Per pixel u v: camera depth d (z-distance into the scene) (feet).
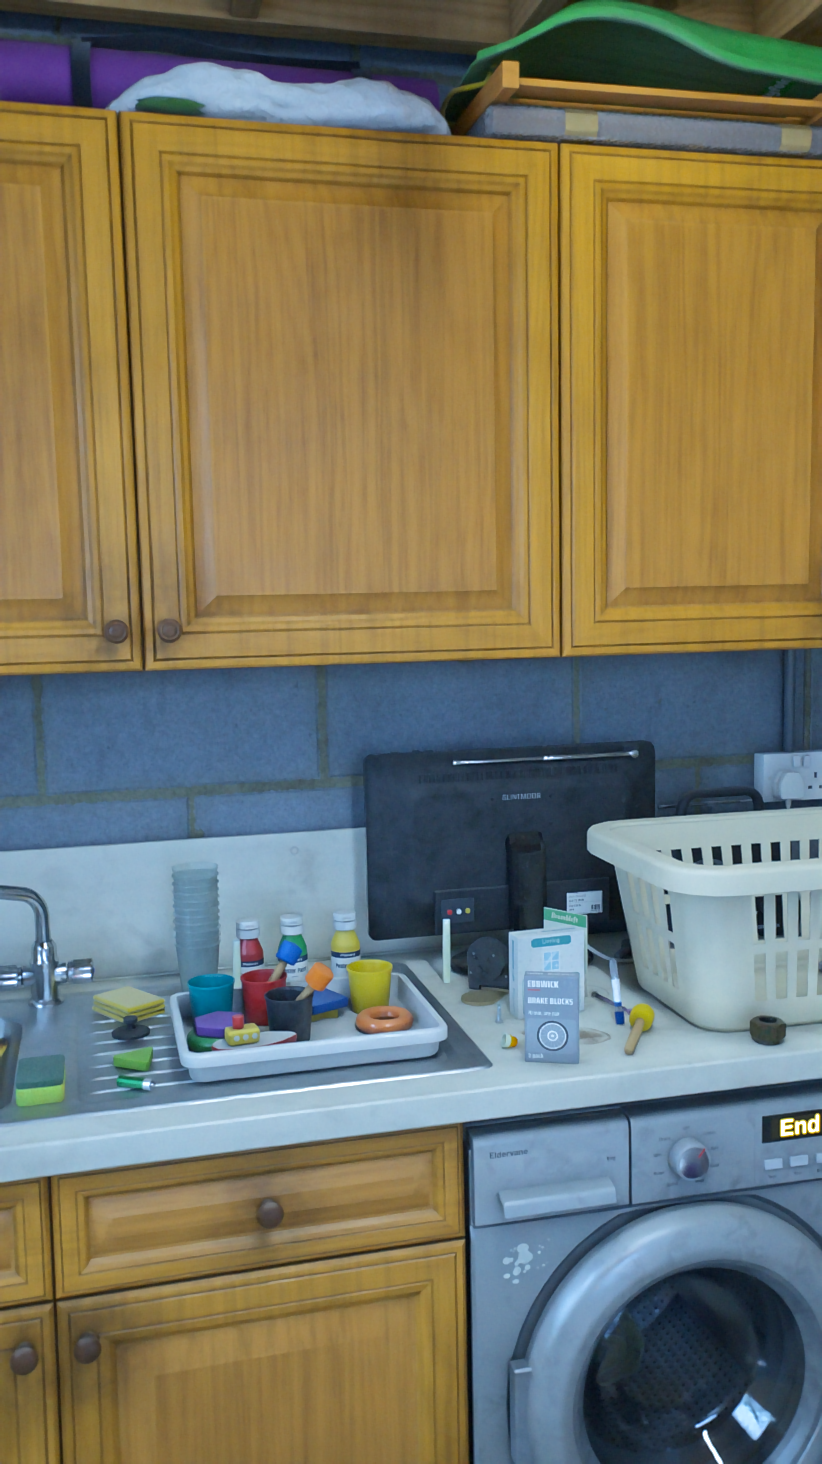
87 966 6.298
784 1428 5.652
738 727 7.495
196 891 6.758
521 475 5.921
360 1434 5.223
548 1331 5.269
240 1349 5.066
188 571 5.598
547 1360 5.242
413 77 6.636
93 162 5.315
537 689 7.159
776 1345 5.862
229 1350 5.055
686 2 6.538
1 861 6.494
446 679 7.020
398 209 5.655
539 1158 5.259
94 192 5.328
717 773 7.493
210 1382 5.040
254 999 5.876
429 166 5.661
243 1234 5.034
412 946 7.092
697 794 7.156
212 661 5.654
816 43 6.736
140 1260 4.919
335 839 6.918
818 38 6.735
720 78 6.361
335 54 6.534
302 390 5.632
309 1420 5.161
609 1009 6.062
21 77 5.621
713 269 6.051
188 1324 4.991
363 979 5.981
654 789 6.978
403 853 6.592
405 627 5.860
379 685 6.929
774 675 7.518
